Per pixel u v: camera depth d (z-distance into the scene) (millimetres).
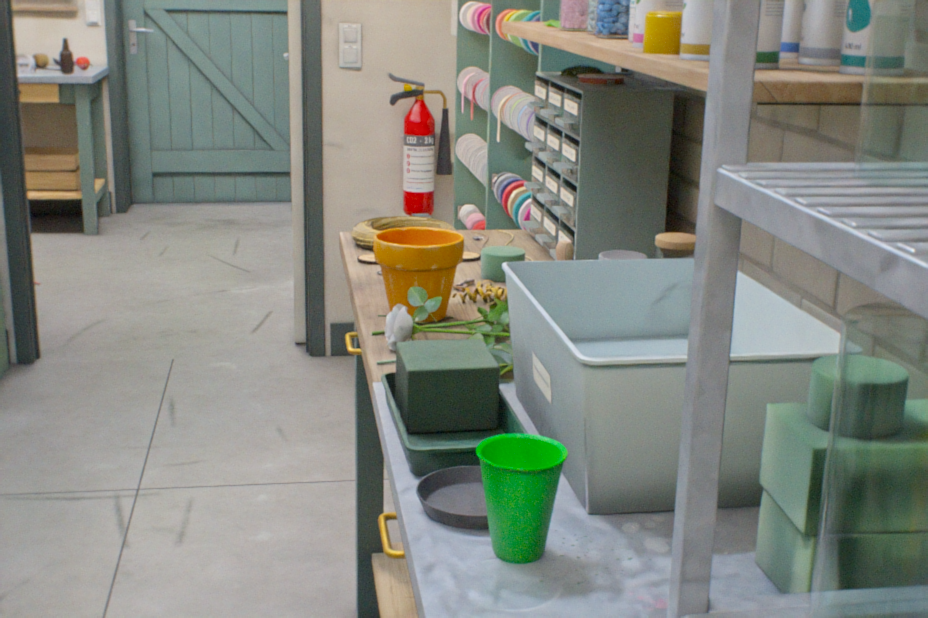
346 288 4462
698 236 839
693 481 872
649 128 2113
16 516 3156
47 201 6928
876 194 712
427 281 1831
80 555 2956
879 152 1487
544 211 2403
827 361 1043
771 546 1088
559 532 1180
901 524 1012
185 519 3160
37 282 5008
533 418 1448
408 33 4238
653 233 2168
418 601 1075
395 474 1307
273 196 7398
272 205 7342
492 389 1414
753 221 745
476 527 1179
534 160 2501
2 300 4240
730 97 796
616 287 1556
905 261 563
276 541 3050
